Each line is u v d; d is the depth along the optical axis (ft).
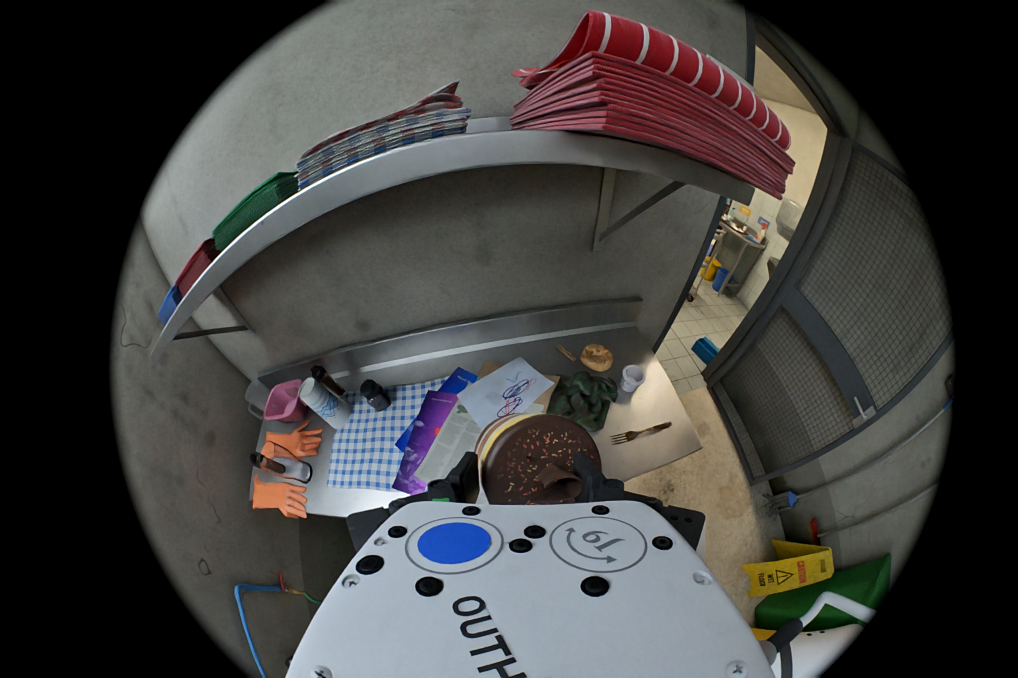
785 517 2.733
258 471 1.304
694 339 6.235
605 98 0.218
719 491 3.655
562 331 2.370
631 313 2.358
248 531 0.952
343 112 0.499
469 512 0.226
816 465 2.228
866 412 1.014
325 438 1.663
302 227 0.950
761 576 1.962
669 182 1.284
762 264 5.994
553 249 1.693
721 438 4.372
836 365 1.657
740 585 2.235
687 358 5.795
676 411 1.856
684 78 0.169
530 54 0.504
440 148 0.378
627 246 1.762
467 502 0.366
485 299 1.951
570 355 2.183
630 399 1.942
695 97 0.188
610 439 1.737
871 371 1.098
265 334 1.416
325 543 2.235
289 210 0.328
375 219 1.157
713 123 0.232
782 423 3.296
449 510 0.231
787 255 2.306
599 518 0.215
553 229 1.553
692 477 3.930
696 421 4.682
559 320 2.243
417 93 0.593
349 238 1.183
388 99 0.560
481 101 0.739
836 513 1.357
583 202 1.405
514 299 2.020
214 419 0.998
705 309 7.163
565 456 0.493
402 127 0.419
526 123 0.600
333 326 1.698
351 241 1.207
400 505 0.275
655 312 2.526
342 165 0.420
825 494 1.808
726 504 3.453
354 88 0.399
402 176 0.406
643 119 0.255
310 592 1.335
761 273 6.182
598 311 2.245
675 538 0.165
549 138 0.408
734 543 2.889
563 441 0.497
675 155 0.443
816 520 1.820
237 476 1.144
